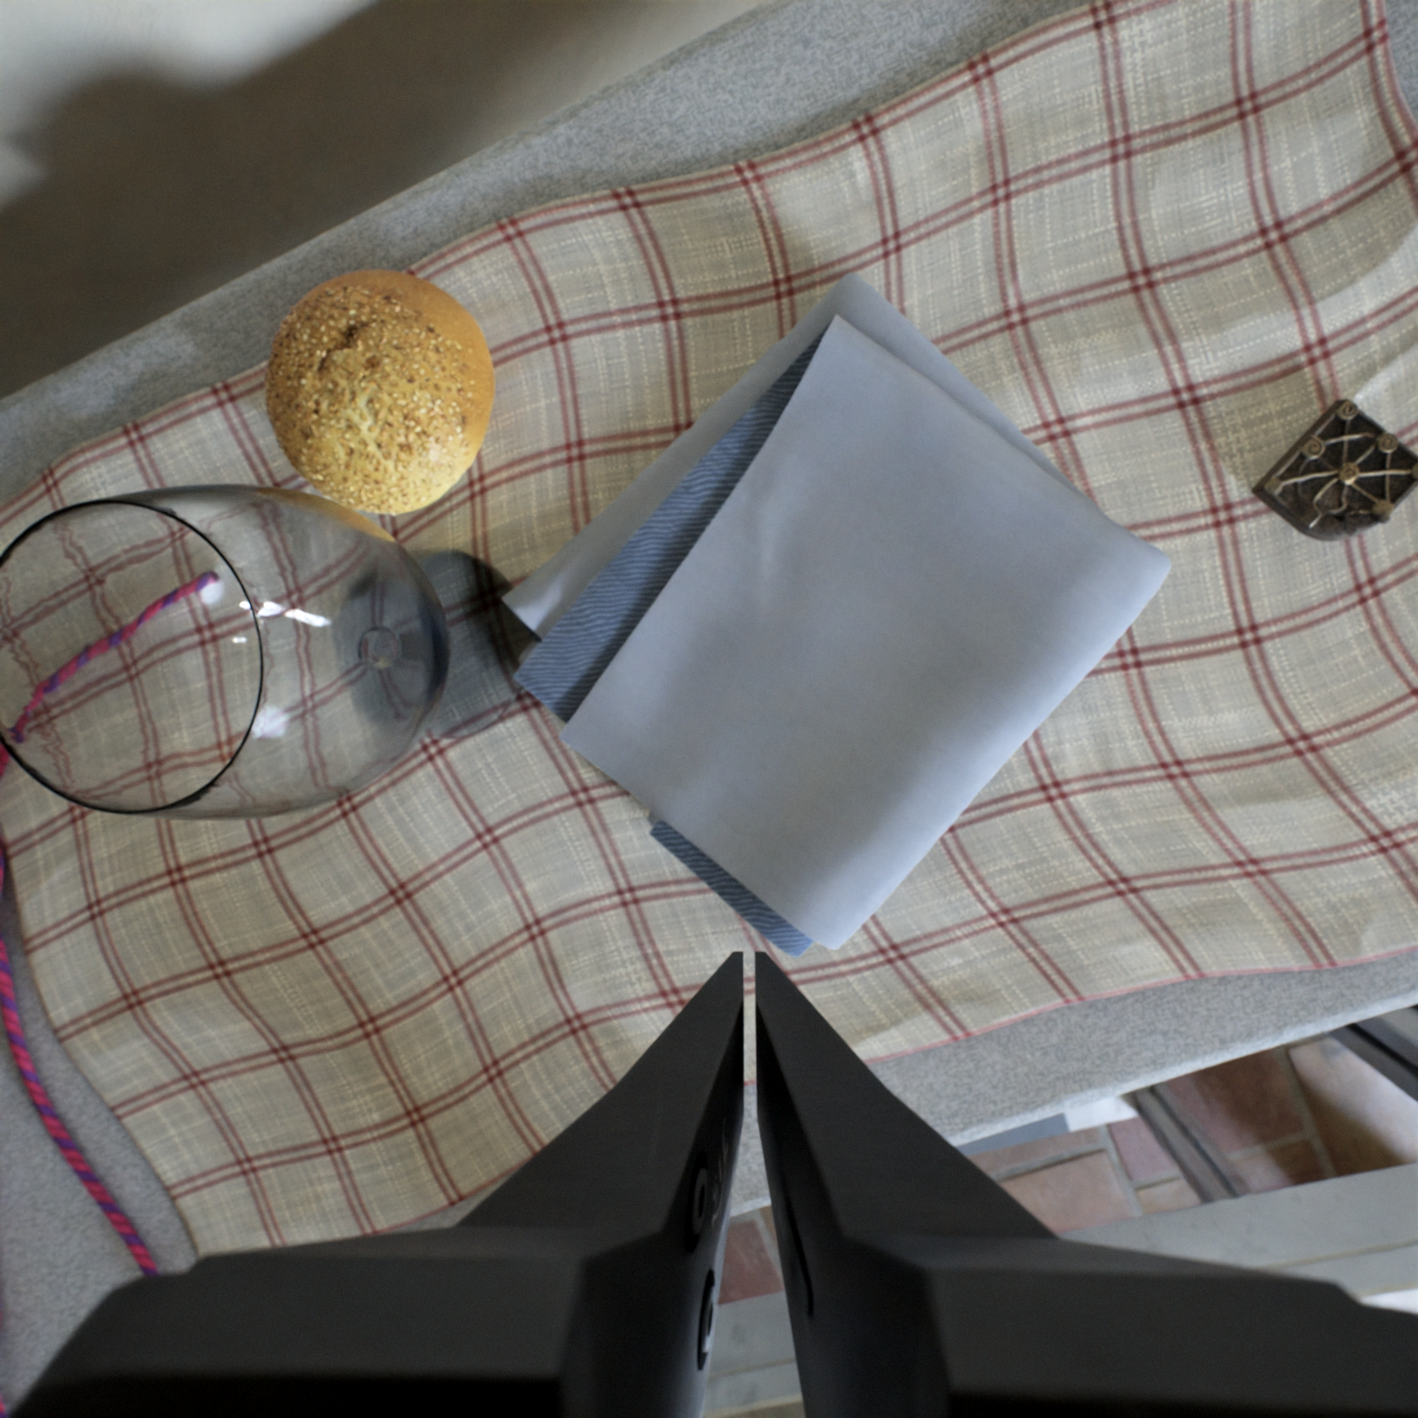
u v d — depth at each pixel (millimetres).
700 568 260
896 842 249
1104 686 257
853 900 253
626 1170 70
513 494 273
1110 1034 267
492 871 285
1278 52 238
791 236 257
